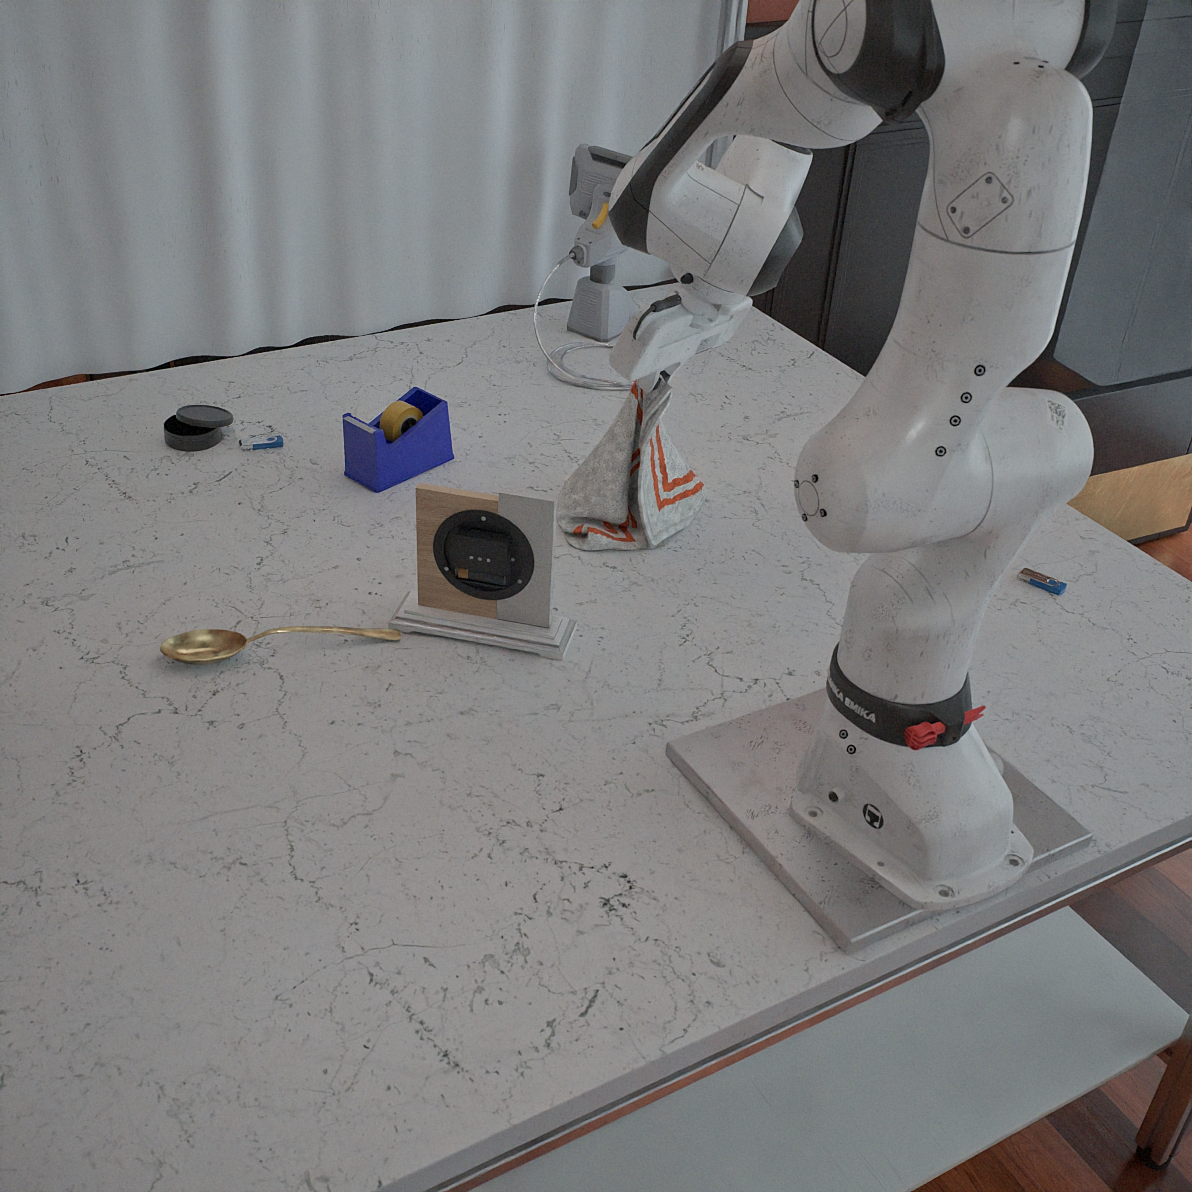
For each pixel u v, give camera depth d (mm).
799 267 2590
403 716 1353
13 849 1180
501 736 1336
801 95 1112
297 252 1976
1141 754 1370
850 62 944
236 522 1627
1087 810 1297
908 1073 1696
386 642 1451
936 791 1159
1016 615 1559
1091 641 1525
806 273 2606
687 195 1300
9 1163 944
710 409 1942
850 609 1162
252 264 1954
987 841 1173
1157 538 3251
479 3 1917
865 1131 1626
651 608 1530
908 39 916
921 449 1008
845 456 1017
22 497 1646
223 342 1982
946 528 1054
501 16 1943
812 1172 1578
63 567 1531
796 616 1533
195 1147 961
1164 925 2241
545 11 1973
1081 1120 1930
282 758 1293
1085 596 1600
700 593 1560
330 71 1868
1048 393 1103
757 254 1311
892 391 1015
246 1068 1015
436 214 2056
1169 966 2170
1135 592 1613
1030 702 1429
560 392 1960
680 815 1260
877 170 2561
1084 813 1294
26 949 1094
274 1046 1031
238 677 1389
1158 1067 2011
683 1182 1558
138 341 1919
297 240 1967
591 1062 1035
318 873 1176
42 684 1363
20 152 1728
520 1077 1021
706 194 1303
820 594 1572
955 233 951
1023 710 1417
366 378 1961
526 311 2190
